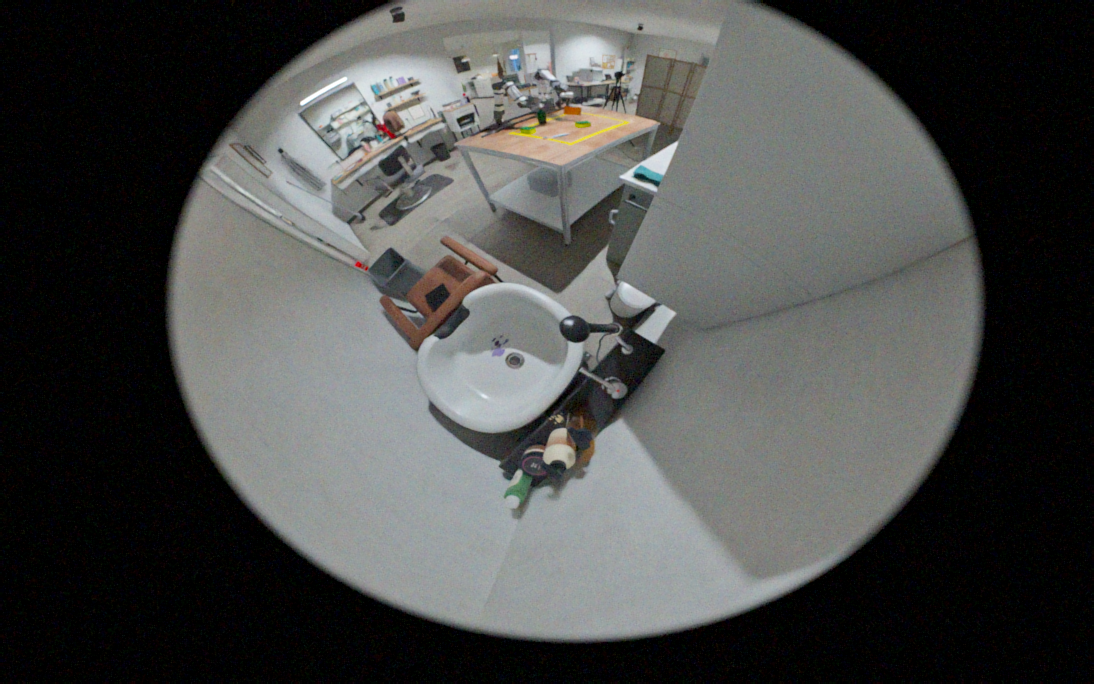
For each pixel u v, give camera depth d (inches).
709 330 16.70
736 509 3.05
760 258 7.71
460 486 12.67
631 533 4.66
